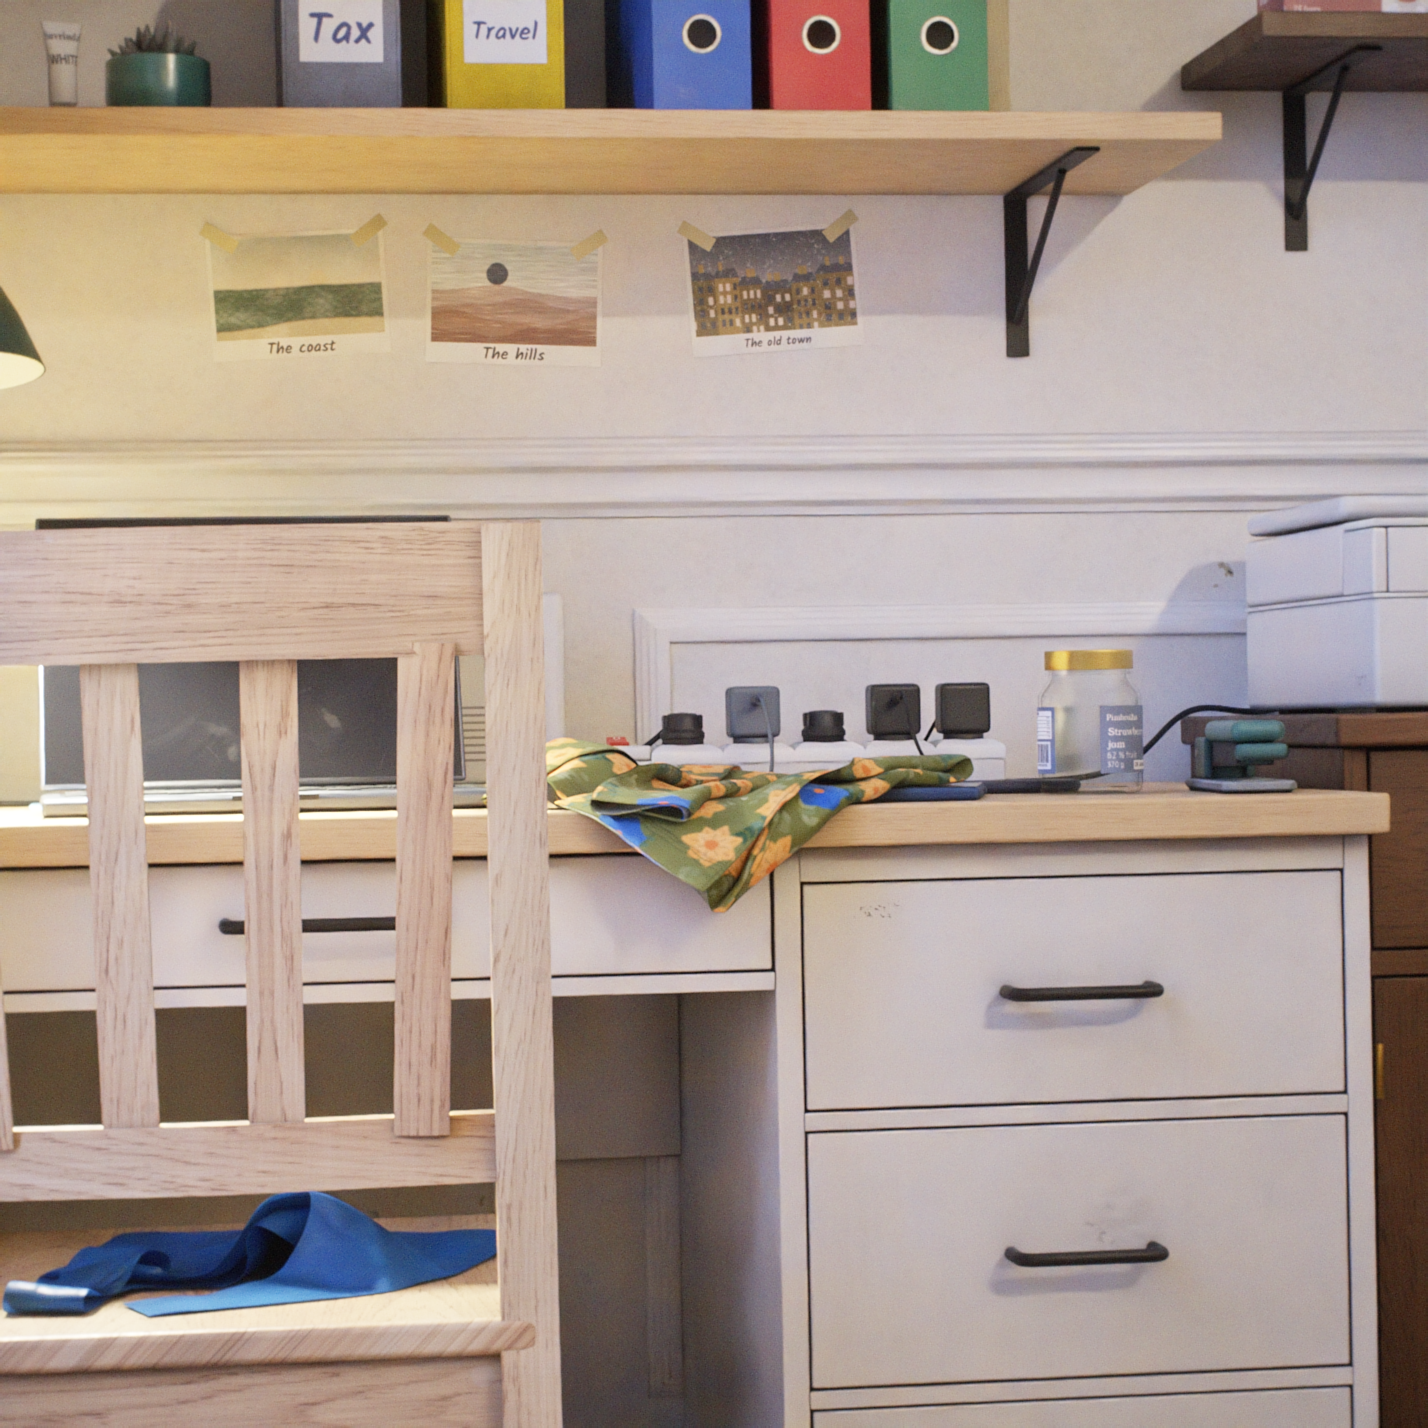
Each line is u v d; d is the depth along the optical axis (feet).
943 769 8.282
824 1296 7.911
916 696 9.441
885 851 7.931
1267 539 9.553
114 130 8.635
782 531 9.824
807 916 7.906
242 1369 6.759
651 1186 9.748
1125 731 8.398
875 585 9.861
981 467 9.858
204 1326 6.766
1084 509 9.928
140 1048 6.661
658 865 7.660
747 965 7.888
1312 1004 8.068
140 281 9.582
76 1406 6.732
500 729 6.648
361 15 8.832
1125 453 9.882
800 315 9.828
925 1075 7.943
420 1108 6.723
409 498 9.642
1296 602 9.288
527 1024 6.715
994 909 7.965
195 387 9.602
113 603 6.538
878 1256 7.928
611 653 9.758
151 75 9.033
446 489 9.666
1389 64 9.626
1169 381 9.978
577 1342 9.743
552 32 8.899
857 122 8.890
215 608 6.549
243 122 8.678
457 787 8.484
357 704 8.856
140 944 6.637
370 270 9.663
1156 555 9.972
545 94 8.897
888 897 7.932
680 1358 9.742
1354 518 8.923
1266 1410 8.052
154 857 7.642
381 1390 6.782
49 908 7.676
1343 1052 8.080
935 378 9.885
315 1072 9.451
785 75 8.873
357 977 7.768
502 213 9.718
